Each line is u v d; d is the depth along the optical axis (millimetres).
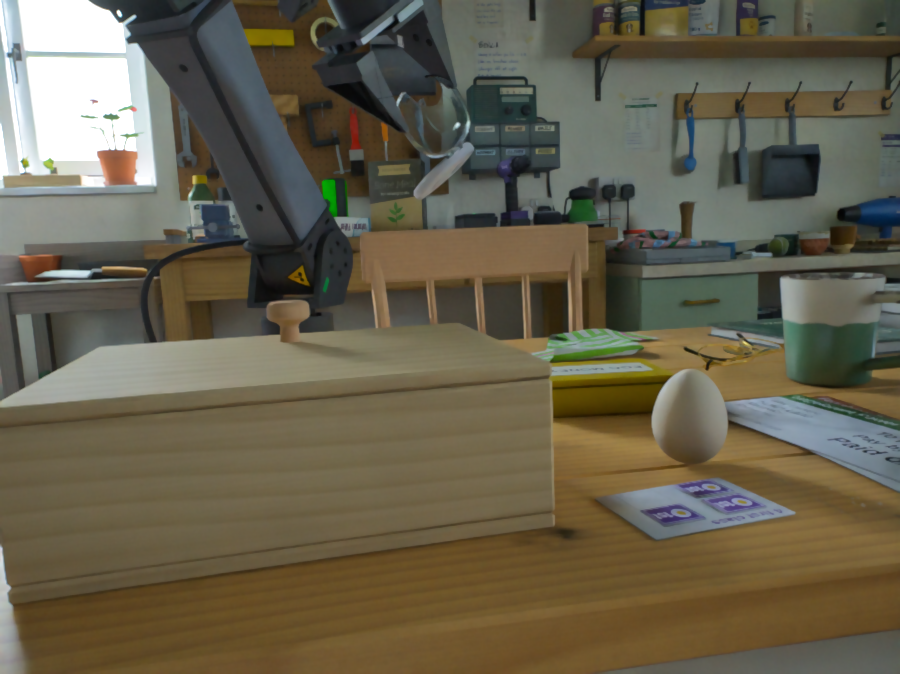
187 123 2350
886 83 2838
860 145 2860
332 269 618
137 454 292
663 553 312
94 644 259
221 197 2347
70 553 291
